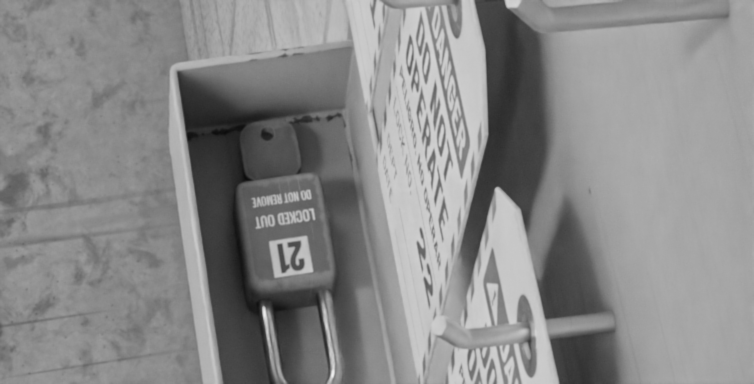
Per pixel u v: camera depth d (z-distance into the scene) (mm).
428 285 647
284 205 839
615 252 532
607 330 539
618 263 530
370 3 695
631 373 529
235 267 846
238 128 875
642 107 499
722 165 449
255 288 822
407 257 675
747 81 430
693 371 481
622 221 524
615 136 523
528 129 605
